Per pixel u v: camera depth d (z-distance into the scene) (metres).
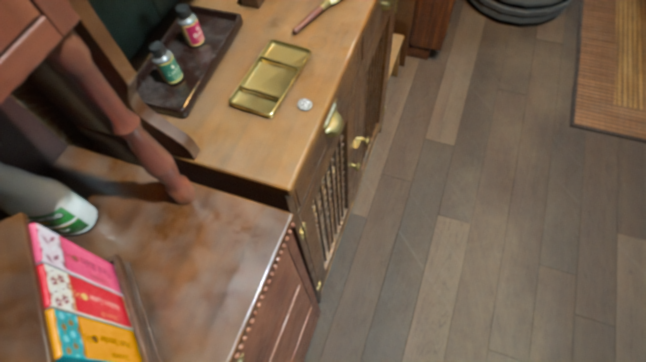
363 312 1.321
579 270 1.349
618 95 1.690
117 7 0.668
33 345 0.314
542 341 1.249
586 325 1.264
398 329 1.289
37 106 0.604
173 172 0.515
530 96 1.720
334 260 1.413
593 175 1.519
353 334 1.290
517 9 1.834
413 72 1.823
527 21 1.877
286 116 0.647
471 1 2.036
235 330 0.489
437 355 1.246
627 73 1.746
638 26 1.880
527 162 1.563
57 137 0.622
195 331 0.491
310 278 1.064
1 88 0.281
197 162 0.615
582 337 1.248
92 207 0.567
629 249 1.374
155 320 0.501
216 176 0.644
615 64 1.774
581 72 1.763
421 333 1.280
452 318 1.297
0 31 0.270
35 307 0.329
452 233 1.438
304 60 0.689
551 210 1.460
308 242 0.879
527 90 1.737
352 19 0.751
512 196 1.495
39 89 0.583
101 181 0.605
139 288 0.522
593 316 1.276
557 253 1.381
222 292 0.513
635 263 1.350
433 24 1.662
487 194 1.505
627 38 1.847
